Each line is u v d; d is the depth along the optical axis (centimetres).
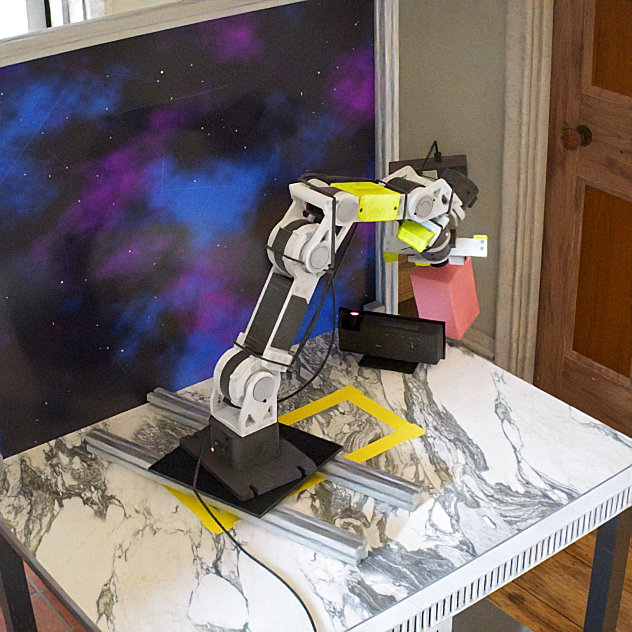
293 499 173.0
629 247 279.5
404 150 325.7
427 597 153.6
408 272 312.6
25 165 167.9
